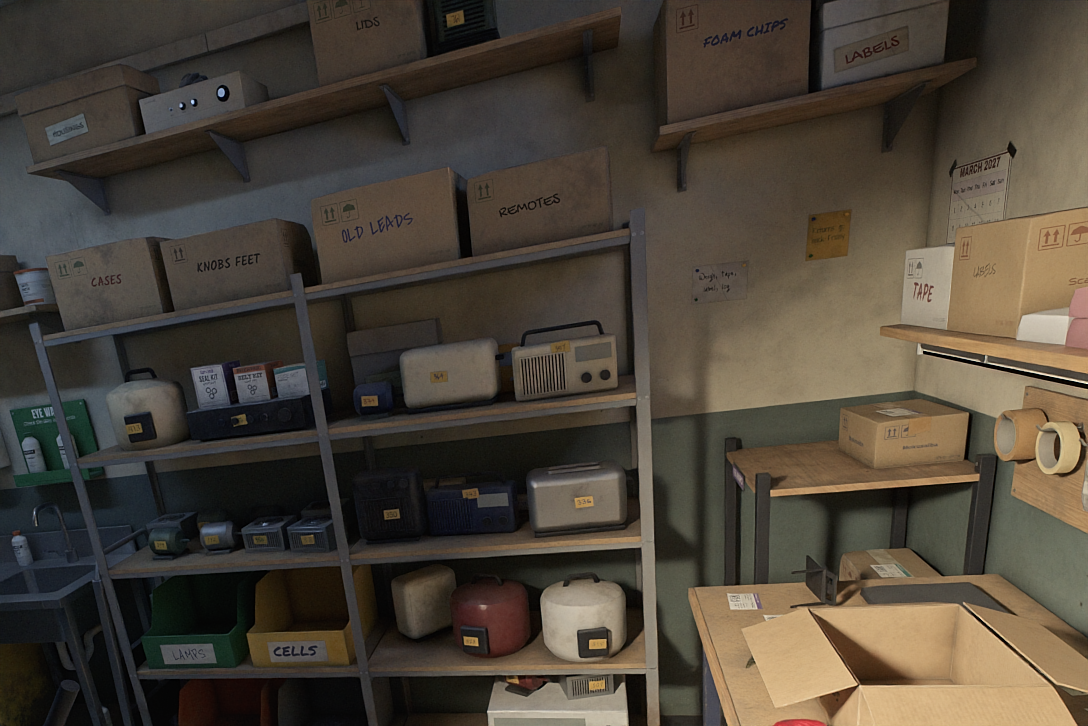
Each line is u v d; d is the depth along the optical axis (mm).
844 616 1396
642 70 2093
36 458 3007
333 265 2132
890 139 1979
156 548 2661
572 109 2169
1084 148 1389
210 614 3106
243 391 2380
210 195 2532
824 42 1760
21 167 2675
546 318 2387
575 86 2148
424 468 2671
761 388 2294
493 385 2164
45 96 2304
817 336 2206
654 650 2216
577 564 2645
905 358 2167
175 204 2575
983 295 1287
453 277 2409
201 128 2210
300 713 3024
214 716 3219
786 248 2150
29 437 2996
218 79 2163
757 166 2100
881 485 1821
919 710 1089
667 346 2323
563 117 2182
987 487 1762
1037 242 1154
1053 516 1544
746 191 2128
